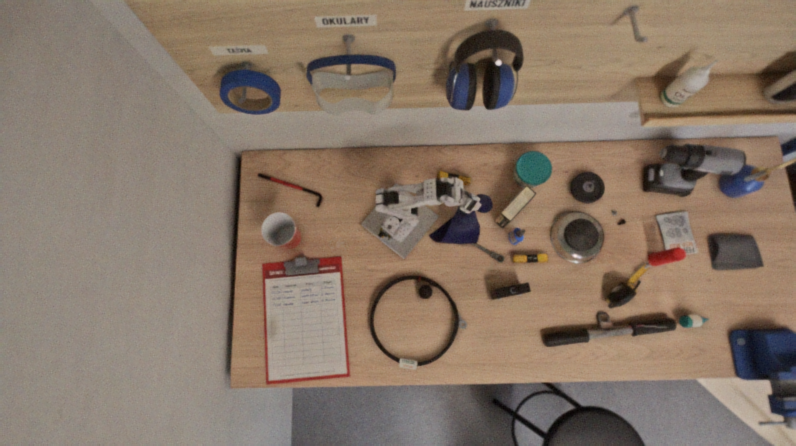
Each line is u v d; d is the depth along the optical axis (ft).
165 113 3.111
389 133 4.099
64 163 2.135
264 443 5.232
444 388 6.674
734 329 3.948
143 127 2.828
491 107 2.771
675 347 3.924
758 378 3.813
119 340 2.526
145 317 2.796
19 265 1.863
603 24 2.463
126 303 2.601
